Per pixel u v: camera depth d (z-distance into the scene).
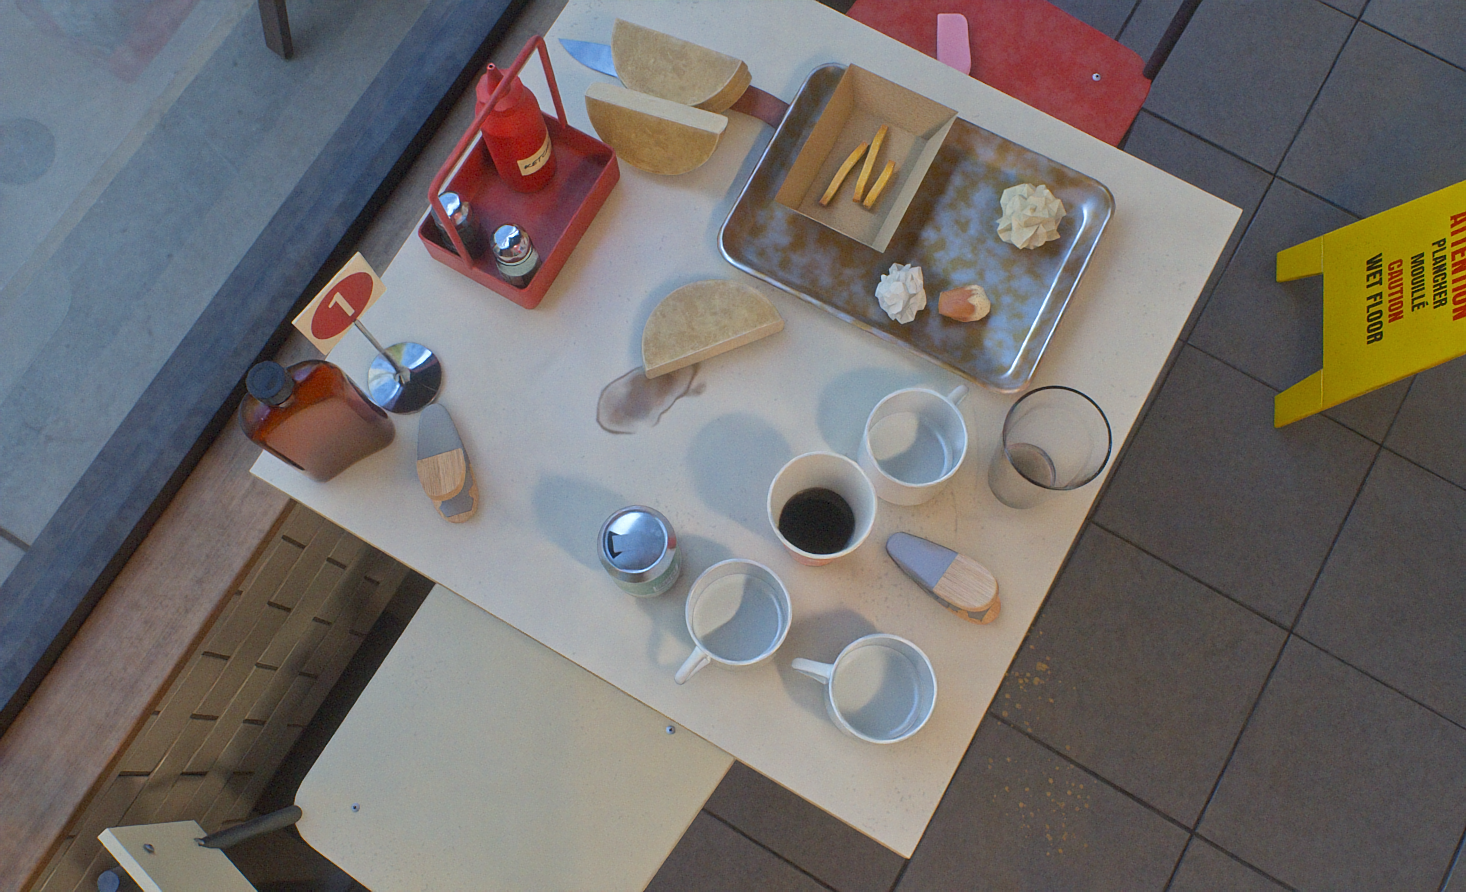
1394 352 1.737
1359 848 1.792
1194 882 1.784
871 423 1.144
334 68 2.120
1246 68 2.096
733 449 1.184
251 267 1.439
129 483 1.327
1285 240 2.020
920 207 1.241
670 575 1.090
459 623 1.433
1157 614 1.877
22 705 1.299
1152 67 1.570
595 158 1.250
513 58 1.473
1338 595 1.880
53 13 2.153
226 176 2.074
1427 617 1.870
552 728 1.403
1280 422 1.928
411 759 1.396
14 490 1.948
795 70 1.281
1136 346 1.204
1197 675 1.854
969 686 1.127
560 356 1.209
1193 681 1.852
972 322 1.211
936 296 1.218
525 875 1.365
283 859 1.809
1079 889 1.783
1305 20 2.116
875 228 1.234
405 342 1.209
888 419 1.180
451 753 1.397
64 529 1.367
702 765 1.390
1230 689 1.848
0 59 2.133
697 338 1.180
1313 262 1.924
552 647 1.141
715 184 1.251
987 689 1.127
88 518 1.318
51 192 2.071
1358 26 2.112
